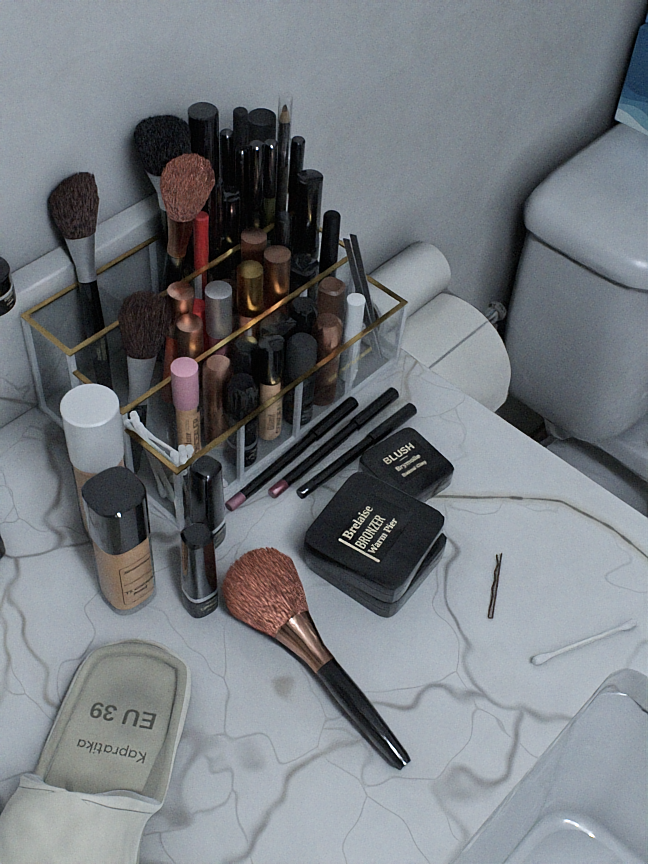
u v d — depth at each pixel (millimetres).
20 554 676
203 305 715
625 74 1260
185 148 678
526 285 1257
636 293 1163
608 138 1241
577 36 1110
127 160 715
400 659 645
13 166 645
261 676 633
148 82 689
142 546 614
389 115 926
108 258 721
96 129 678
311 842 573
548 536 709
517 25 1004
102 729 590
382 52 865
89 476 632
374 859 570
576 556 700
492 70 1017
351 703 605
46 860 499
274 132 735
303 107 827
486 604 673
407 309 1039
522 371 1363
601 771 729
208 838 571
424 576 674
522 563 694
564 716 628
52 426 742
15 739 599
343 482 727
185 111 730
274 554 639
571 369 1288
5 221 664
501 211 1215
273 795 588
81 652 635
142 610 656
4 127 623
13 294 663
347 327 740
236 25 720
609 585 687
